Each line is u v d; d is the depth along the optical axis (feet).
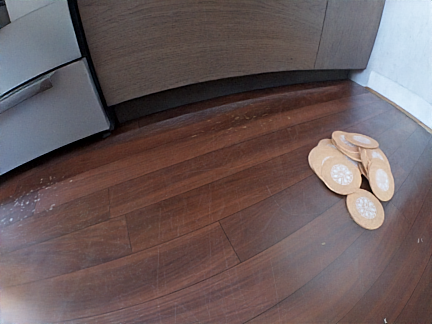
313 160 1.299
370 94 2.559
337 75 2.786
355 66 2.423
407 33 1.636
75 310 0.566
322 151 1.338
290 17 1.453
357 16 1.713
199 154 1.389
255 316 0.646
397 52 1.949
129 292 0.693
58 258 0.742
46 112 0.963
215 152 1.405
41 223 0.878
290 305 0.672
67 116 1.084
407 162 1.347
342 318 0.587
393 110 2.200
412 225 0.882
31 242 0.765
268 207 1.067
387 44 2.046
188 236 0.934
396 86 2.192
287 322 0.615
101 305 0.619
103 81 1.157
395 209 0.994
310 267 0.798
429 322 0.407
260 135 1.564
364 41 2.105
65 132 1.145
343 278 0.732
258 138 1.534
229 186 1.178
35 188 1.083
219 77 1.628
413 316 0.476
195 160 1.343
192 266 0.818
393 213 0.973
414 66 1.780
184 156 1.372
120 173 1.240
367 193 1.096
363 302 0.620
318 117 1.826
